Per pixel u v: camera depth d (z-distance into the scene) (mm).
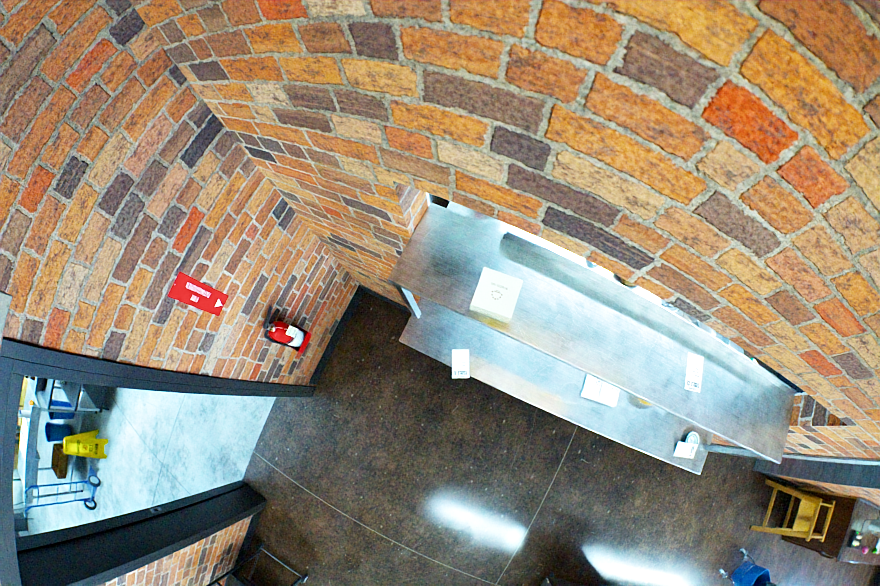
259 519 2079
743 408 828
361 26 333
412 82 417
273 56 432
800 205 236
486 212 695
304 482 2165
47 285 393
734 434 809
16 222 259
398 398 2314
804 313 365
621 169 396
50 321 420
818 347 394
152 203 658
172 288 854
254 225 1143
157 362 873
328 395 2336
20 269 301
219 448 2237
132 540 869
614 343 917
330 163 780
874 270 188
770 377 817
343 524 2076
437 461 2189
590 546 1949
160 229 724
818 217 225
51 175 316
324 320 2094
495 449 2194
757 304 444
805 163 191
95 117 366
